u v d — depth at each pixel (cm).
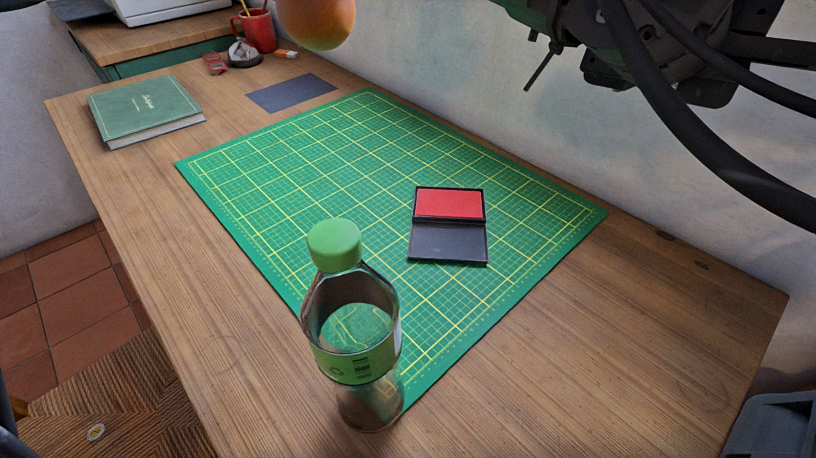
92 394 66.3
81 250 152.6
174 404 65.1
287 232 54.0
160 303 46.0
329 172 63.9
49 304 134.5
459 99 73.1
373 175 63.2
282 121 76.1
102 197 60.2
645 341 42.0
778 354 52.3
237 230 54.3
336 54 97.3
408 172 63.8
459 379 39.1
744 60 20.3
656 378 39.1
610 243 52.4
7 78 124.6
